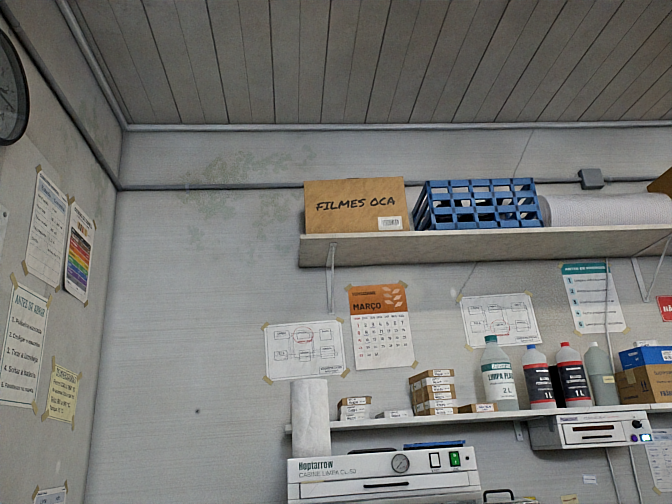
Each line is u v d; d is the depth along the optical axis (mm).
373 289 2101
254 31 1821
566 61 2075
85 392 1771
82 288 1760
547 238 1988
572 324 2119
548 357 2060
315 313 2046
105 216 2013
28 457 1385
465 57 2012
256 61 1956
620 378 1993
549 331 2100
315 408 1493
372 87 2142
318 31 1839
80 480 1718
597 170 2362
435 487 1389
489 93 2225
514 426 1948
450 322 2079
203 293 2038
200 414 1874
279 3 1718
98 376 1894
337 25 1820
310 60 1969
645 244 2121
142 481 1782
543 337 2088
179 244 2104
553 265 2209
